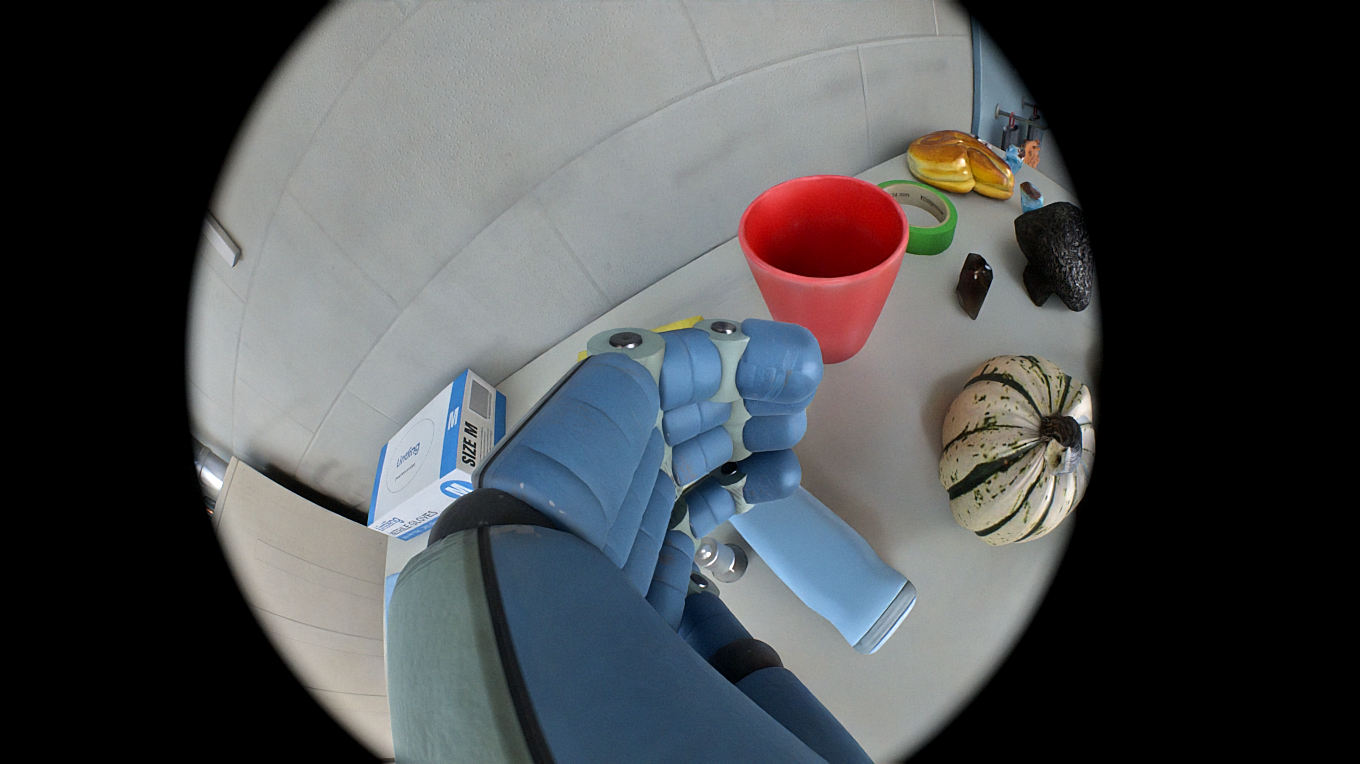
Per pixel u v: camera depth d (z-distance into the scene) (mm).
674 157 255
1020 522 51
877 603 65
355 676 239
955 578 84
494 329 332
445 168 203
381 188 188
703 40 180
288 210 147
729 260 305
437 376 351
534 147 218
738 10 160
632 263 324
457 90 162
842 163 285
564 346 353
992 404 79
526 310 328
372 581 436
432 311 290
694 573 73
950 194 205
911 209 224
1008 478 61
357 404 336
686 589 57
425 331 303
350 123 136
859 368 183
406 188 199
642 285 347
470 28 130
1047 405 56
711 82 209
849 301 129
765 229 193
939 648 67
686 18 164
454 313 301
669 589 54
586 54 174
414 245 237
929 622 80
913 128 252
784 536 104
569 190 253
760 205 183
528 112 196
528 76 175
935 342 159
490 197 235
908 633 84
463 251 261
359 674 251
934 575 93
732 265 299
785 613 127
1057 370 56
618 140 233
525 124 202
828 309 139
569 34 159
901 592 63
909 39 161
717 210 303
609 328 332
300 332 230
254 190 108
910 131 255
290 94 82
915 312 178
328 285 218
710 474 80
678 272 332
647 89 206
